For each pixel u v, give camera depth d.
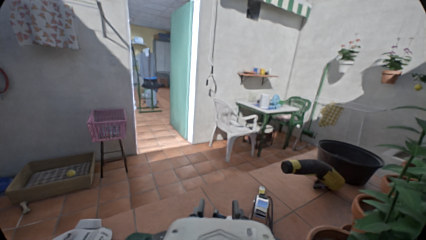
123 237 0.361
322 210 0.480
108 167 1.905
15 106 1.508
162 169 1.958
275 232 0.402
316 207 0.489
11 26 1.234
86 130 1.842
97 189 1.578
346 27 2.440
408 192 0.155
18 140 1.590
